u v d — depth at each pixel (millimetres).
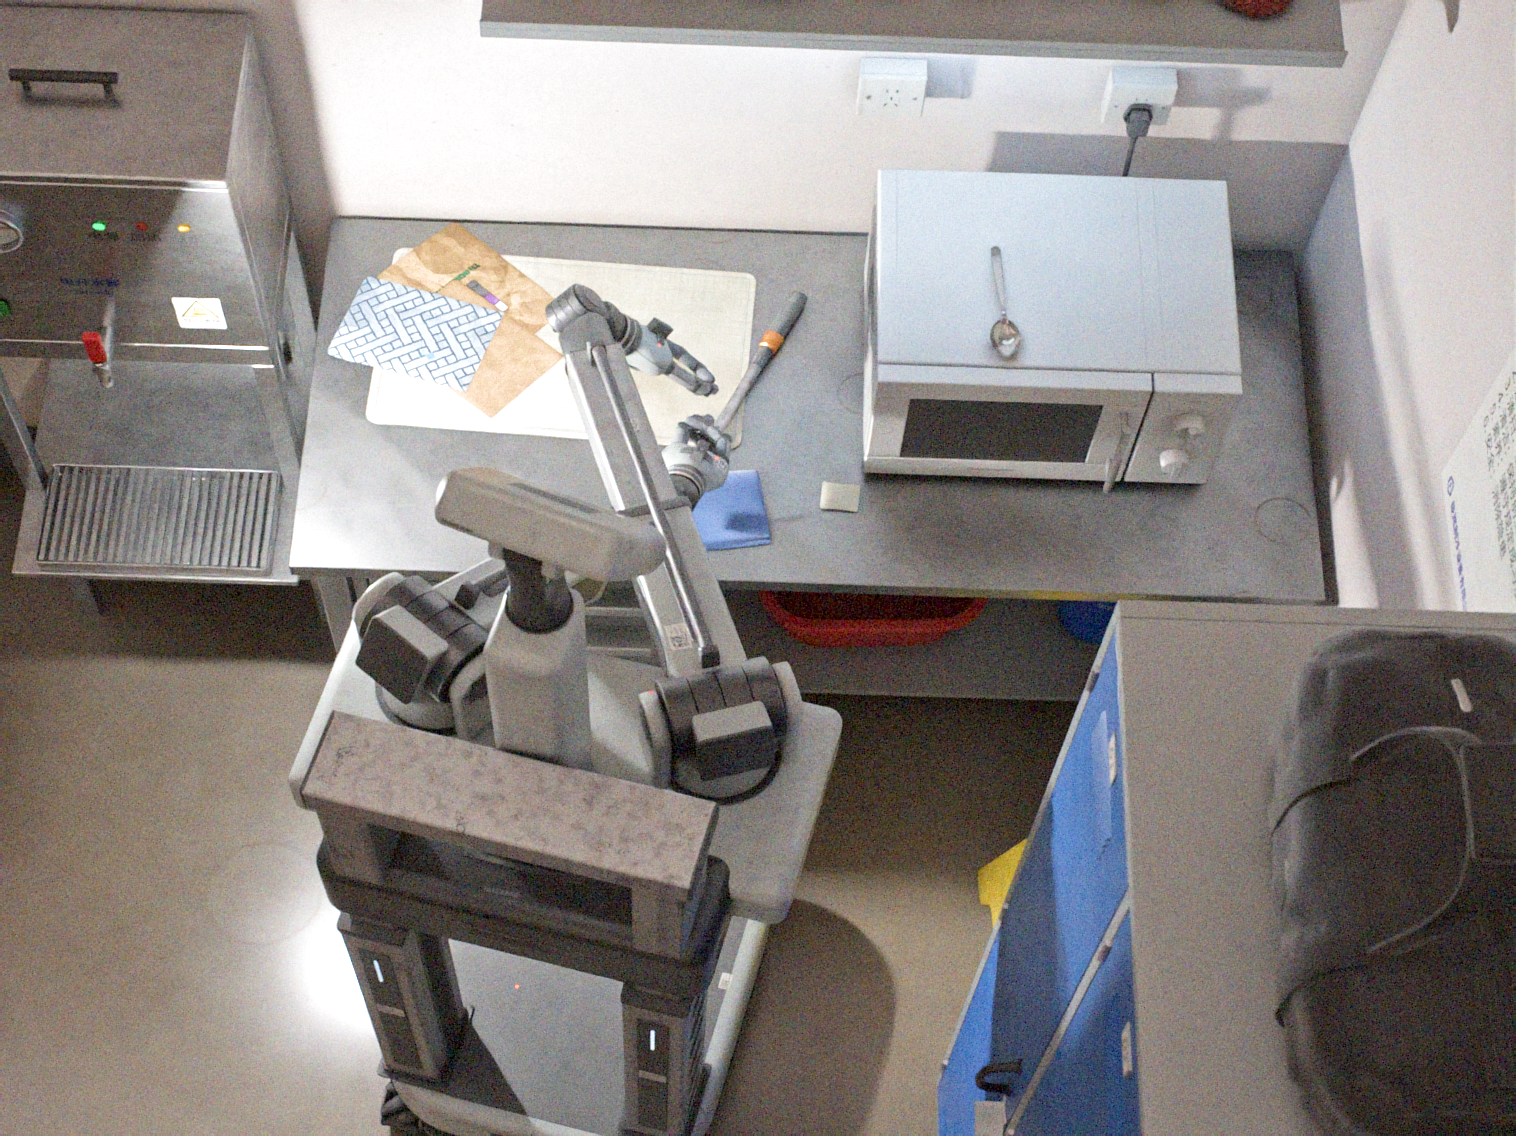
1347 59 3407
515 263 3738
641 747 3113
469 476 2481
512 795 2793
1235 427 3647
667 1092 3476
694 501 3385
